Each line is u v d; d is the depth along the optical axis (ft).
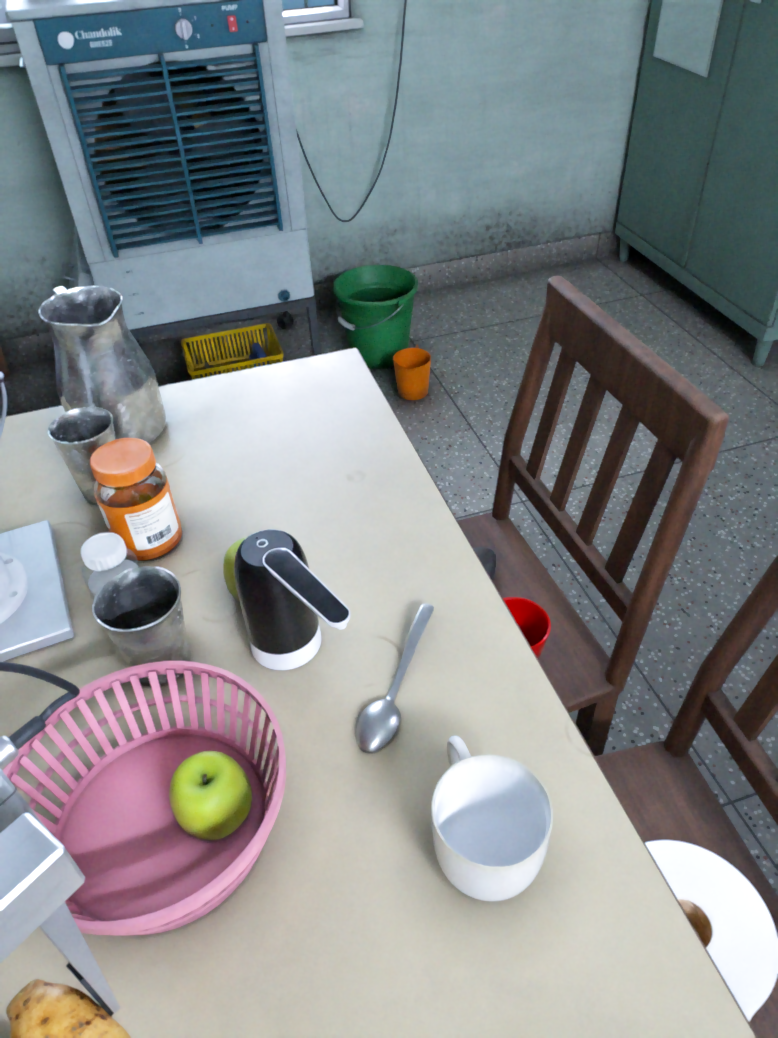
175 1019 1.848
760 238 7.704
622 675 3.648
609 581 3.571
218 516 3.145
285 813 2.211
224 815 2.055
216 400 3.759
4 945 0.871
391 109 8.375
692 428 2.919
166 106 6.340
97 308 3.349
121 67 5.832
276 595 2.343
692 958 1.905
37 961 1.952
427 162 8.857
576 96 8.914
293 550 2.350
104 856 2.126
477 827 2.136
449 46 8.161
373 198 8.924
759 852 4.548
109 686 2.277
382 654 2.609
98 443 3.012
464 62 8.307
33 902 0.883
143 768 2.316
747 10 7.204
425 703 2.462
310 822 2.189
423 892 2.039
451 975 1.895
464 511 6.791
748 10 7.193
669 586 6.073
